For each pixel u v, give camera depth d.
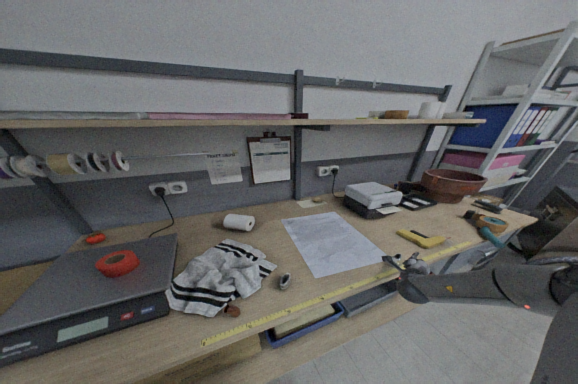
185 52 0.670
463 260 0.957
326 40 0.813
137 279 0.533
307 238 0.815
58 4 0.524
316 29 0.779
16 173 0.518
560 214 1.229
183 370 0.740
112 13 0.566
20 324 0.417
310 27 0.767
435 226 0.910
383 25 0.866
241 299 0.542
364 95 1.018
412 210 1.054
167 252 0.639
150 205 0.908
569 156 1.832
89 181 0.767
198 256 0.690
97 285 0.514
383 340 1.119
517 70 1.364
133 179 0.822
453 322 1.219
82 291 0.496
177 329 0.465
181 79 0.705
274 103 0.871
